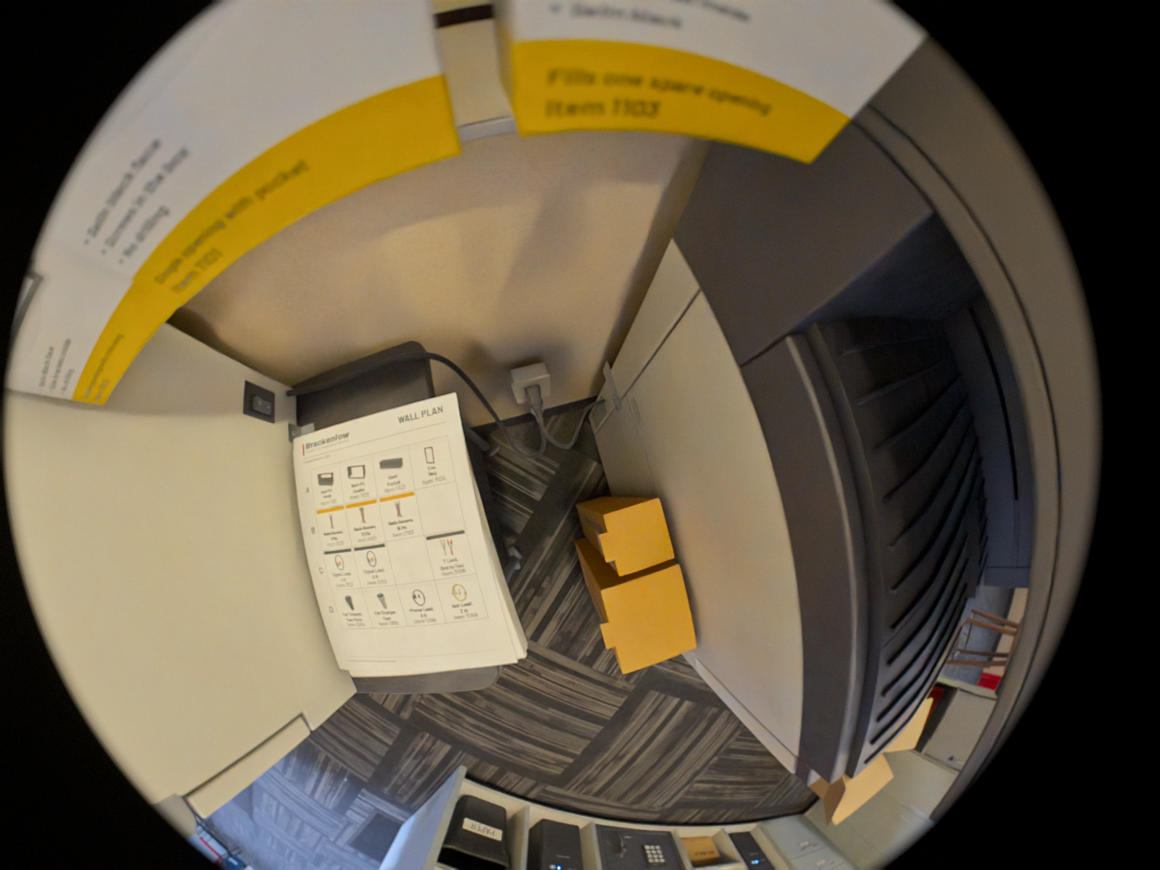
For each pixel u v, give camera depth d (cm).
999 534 12.7
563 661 85.0
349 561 27.2
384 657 25.1
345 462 29.3
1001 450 13.7
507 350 50.5
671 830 56.3
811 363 15.9
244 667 13.2
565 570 91.4
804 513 17.8
